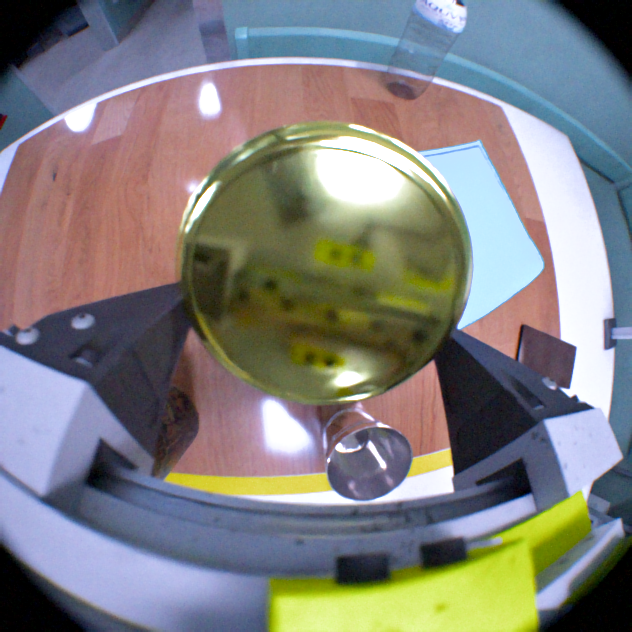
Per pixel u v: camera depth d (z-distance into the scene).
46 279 0.227
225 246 0.062
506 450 0.051
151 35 1.135
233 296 0.068
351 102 0.281
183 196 0.252
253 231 0.060
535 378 0.066
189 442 0.207
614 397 0.624
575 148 0.450
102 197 0.242
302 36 0.293
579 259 0.311
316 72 0.281
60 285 0.230
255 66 0.274
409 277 0.064
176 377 0.240
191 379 0.241
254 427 0.244
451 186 0.272
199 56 1.149
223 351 0.076
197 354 0.244
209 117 0.262
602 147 0.385
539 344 0.276
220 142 0.261
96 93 1.061
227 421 0.242
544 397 0.055
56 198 0.234
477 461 0.060
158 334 0.059
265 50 0.317
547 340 0.278
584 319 0.303
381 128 0.281
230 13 0.233
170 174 0.252
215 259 0.064
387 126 0.282
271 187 0.056
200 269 0.065
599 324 0.309
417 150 0.284
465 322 0.253
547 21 0.140
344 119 0.277
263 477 0.242
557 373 0.277
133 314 0.057
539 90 0.324
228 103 0.265
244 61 0.276
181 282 0.067
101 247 0.239
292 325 0.071
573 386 0.292
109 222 0.242
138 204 0.247
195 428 0.224
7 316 0.213
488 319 0.276
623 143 0.328
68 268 0.232
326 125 0.051
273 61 0.280
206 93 0.264
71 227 0.235
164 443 0.155
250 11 0.236
